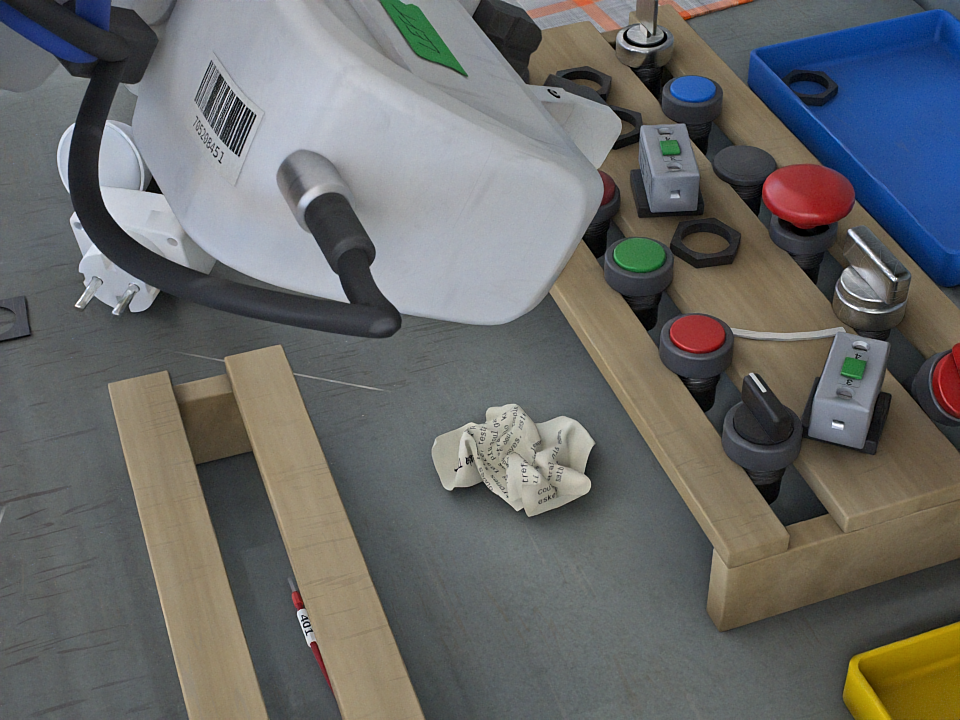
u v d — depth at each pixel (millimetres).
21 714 571
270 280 300
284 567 622
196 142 303
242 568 621
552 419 679
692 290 677
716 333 635
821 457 600
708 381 641
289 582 613
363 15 331
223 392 644
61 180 824
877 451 602
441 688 577
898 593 607
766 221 788
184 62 314
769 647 589
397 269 303
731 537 570
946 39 903
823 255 708
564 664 584
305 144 286
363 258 268
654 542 629
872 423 603
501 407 669
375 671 524
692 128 779
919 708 564
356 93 281
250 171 291
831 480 590
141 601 610
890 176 811
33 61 319
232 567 622
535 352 716
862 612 600
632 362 642
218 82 299
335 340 725
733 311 666
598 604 605
